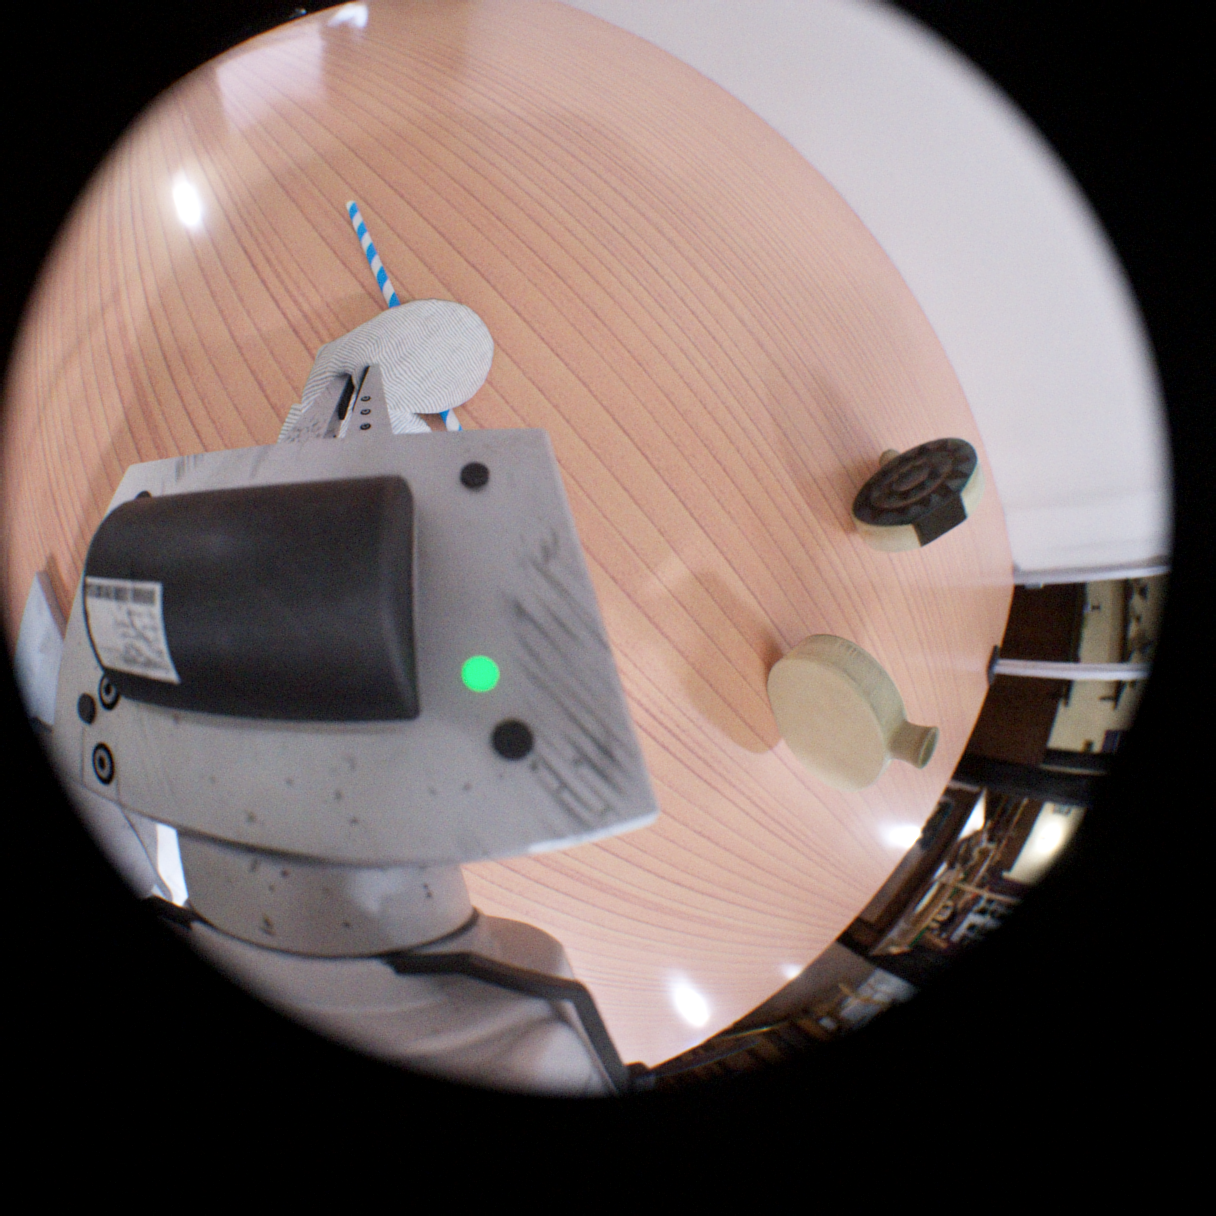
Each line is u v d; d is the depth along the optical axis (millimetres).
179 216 141
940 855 647
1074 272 155
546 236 234
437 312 170
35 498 84
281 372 175
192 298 152
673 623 231
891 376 355
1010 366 355
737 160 327
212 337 159
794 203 348
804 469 281
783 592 261
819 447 290
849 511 296
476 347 191
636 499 232
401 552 53
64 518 102
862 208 401
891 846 316
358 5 192
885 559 311
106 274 112
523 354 220
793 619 263
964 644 386
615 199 258
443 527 71
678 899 210
